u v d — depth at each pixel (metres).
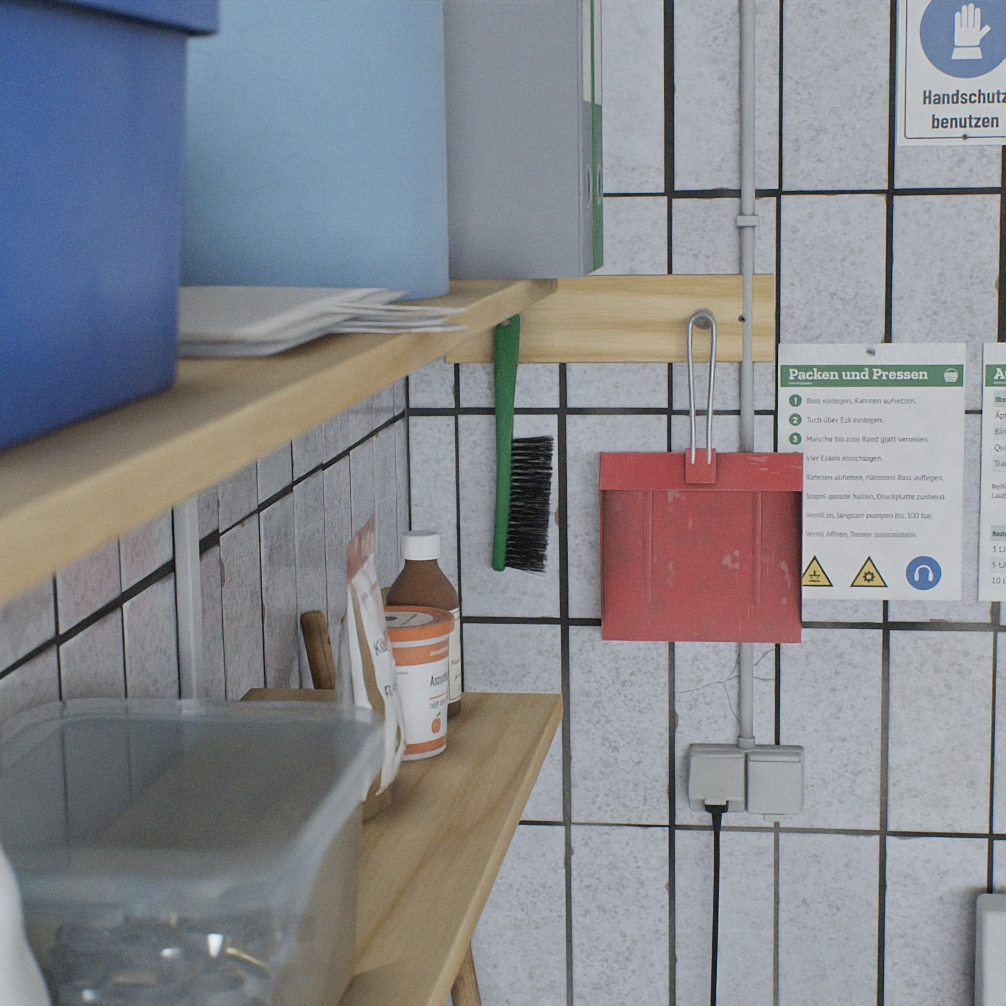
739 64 2.352
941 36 2.314
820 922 2.500
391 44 1.200
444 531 2.485
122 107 0.671
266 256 1.192
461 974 2.342
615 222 2.399
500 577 2.485
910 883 2.478
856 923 2.495
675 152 2.377
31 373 0.604
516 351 2.379
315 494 1.997
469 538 2.482
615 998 2.551
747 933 2.515
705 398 2.417
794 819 2.484
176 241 0.740
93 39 0.639
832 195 2.362
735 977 2.526
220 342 0.889
